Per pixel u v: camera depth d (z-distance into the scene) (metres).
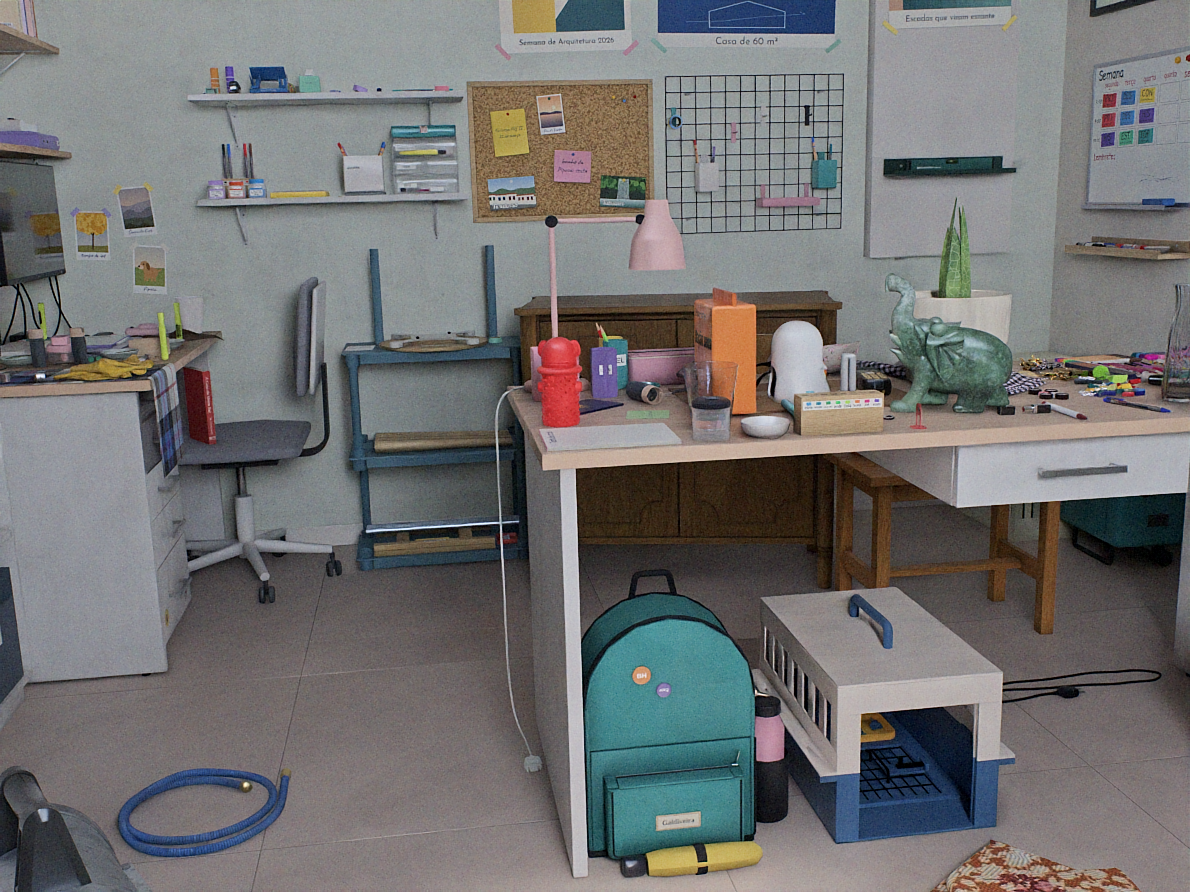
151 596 2.889
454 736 2.553
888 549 2.923
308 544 3.642
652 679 2.014
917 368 2.038
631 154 3.874
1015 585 3.413
